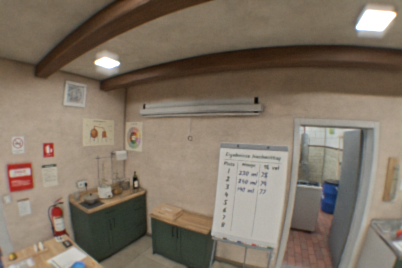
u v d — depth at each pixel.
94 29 0.928
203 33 1.287
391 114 1.303
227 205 1.717
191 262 2.073
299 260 2.113
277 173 1.545
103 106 2.611
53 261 1.032
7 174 1.356
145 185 2.857
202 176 2.378
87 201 1.954
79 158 2.268
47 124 1.812
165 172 2.656
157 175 2.730
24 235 1.455
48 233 1.755
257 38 1.295
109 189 2.348
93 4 0.839
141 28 1.195
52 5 0.747
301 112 1.800
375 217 1.381
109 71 2.132
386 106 1.329
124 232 2.398
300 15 0.903
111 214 2.187
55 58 1.248
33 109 1.628
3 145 1.320
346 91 1.548
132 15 0.830
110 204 2.152
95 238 1.919
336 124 1.612
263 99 1.992
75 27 1.049
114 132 2.854
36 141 1.689
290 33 1.140
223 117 2.225
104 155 2.682
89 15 0.942
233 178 1.726
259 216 1.564
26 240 1.466
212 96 2.284
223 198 1.745
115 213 2.252
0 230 1.255
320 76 1.675
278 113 1.920
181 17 1.073
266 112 1.983
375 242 1.205
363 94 1.455
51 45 1.234
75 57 1.290
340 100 1.588
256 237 1.544
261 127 2.016
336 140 4.380
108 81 2.411
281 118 1.907
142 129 2.848
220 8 0.960
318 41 1.162
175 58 1.807
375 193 1.400
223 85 2.211
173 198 2.606
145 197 2.839
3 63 1.214
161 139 2.673
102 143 2.637
